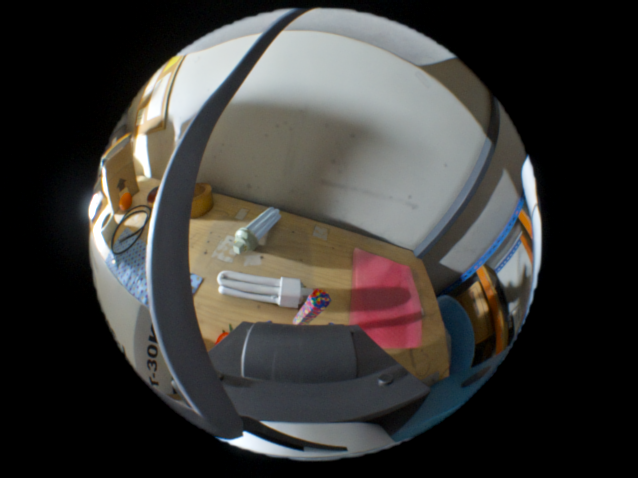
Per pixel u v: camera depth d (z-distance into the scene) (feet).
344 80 0.581
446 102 0.459
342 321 0.705
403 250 1.369
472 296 1.351
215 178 1.155
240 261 0.800
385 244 1.348
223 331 0.479
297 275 0.852
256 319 0.596
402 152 0.849
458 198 0.883
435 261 1.556
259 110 0.760
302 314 0.424
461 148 0.658
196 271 0.647
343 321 0.706
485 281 1.101
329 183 1.110
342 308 0.765
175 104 0.558
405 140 0.785
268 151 0.977
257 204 1.246
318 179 1.098
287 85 0.633
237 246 0.745
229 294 0.572
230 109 0.734
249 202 1.236
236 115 0.774
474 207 0.947
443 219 1.053
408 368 0.509
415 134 0.733
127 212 0.586
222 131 0.855
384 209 1.193
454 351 0.980
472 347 0.713
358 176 1.038
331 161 0.990
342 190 1.135
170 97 0.462
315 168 1.041
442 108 0.513
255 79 0.582
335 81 0.594
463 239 1.244
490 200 0.813
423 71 0.349
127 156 0.416
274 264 0.861
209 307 0.547
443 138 0.674
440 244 1.355
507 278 1.017
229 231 0.934
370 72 0.502
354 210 1.244
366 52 0.380
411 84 0.479
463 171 0.776
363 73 0.519
